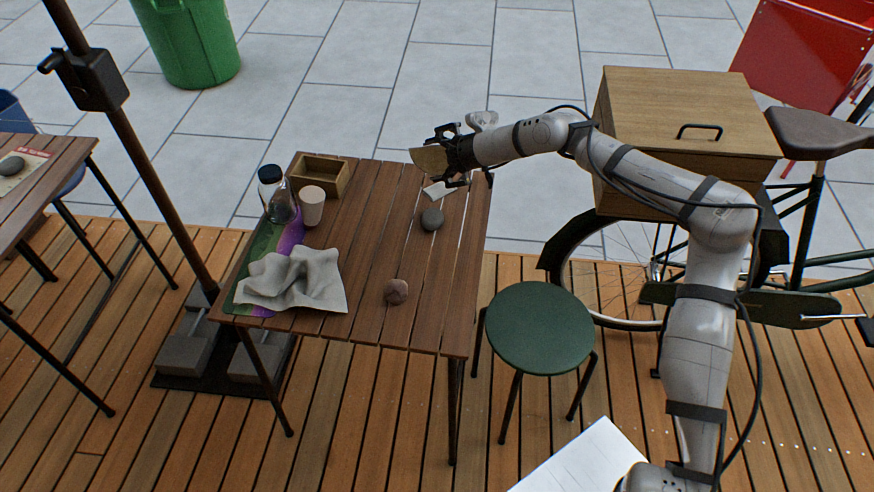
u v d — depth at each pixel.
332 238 1.299
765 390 1.796
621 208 1.271
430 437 1.693
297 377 1.833
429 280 1.212
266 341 1.875
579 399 1.609
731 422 1.723
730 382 1.816
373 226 1.325
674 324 0.768
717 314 0.750
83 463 1.643
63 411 1.755
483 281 2.107
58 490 1.591
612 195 1.243
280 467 1.633
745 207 0.743
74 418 1.739
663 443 1.678
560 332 1.430
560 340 1.414
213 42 3.183
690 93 1.256
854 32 2.200
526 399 1.777
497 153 1.024
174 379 1.817
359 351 1.900
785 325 1.671
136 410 1.756
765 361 1.869
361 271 1.230
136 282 2.110
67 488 1.594
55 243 2.249
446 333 1.119
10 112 2.532
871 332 1.521
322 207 1.266
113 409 1.746
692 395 0.722
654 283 1.595
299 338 1.937
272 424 1.725
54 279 2.102
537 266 1.714
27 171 1.467
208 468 1.632
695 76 1.305
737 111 1.207
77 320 1.992
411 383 1.817
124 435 1.701
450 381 1.236
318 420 1.731
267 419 1.735
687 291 0.790
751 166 1.136
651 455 1.654
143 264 2.171
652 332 1.949
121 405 1.768
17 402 1.777
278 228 1.318
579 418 1.735
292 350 1.893
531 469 1.626
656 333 1.964
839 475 1.612
